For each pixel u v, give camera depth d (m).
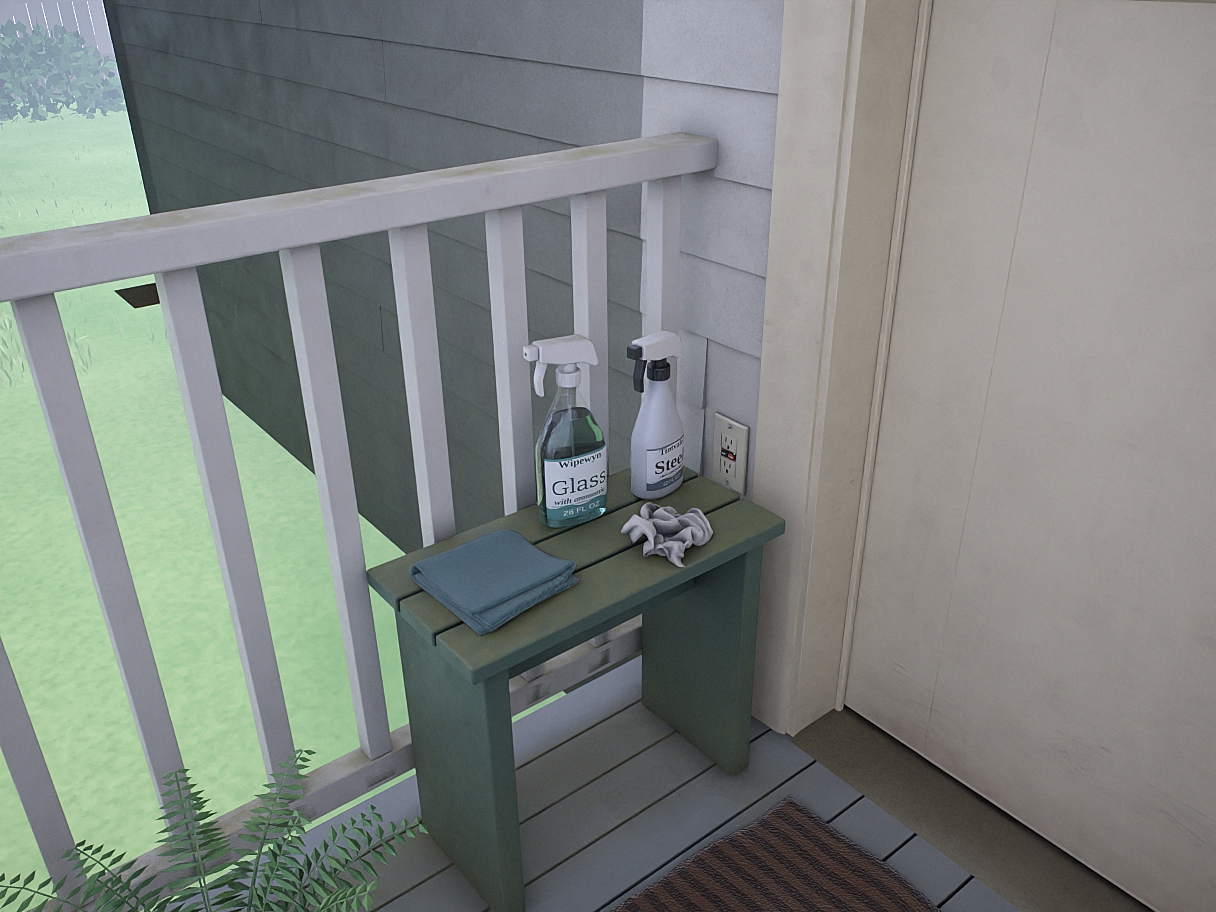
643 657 1.654
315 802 1.356
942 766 1.541
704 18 1.315
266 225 1.015
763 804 1.502
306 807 1.349
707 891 1.354
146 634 1.118
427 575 1.208
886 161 1.250
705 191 1.410
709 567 1.292
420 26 1.865
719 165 1.368
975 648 1.421
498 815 1.231
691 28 1.338
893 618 1.529
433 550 1.303
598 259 1.331
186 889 1.015
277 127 2.552
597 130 1.551
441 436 1.274
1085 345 1.161
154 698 1.152
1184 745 1.213
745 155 1.327
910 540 1.457
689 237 1.459
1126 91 1.045
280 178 2.635
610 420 1.756
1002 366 1.254
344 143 2.262
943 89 1.206
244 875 1.056
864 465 1.465
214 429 1.082
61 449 0.990
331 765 1.390
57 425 0.980
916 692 1.537
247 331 3.229
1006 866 1.390
